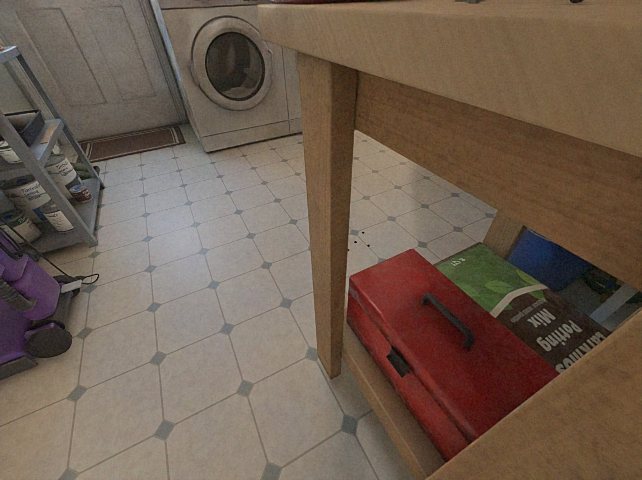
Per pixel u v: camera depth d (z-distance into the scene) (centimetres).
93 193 158.2
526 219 20.8
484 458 28.7
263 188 171.1
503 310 70.4
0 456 73.4
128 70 222.2
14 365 86.3
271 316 103.1
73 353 94.3
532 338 65.0
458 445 47.9
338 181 40.6
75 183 154.6
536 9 13.7
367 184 171.5
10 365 85.7
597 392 16.6
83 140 235.6
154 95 239.7
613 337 15.0
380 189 166.8
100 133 237.0
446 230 137.1
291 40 30.0
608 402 16.3
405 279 64.6
